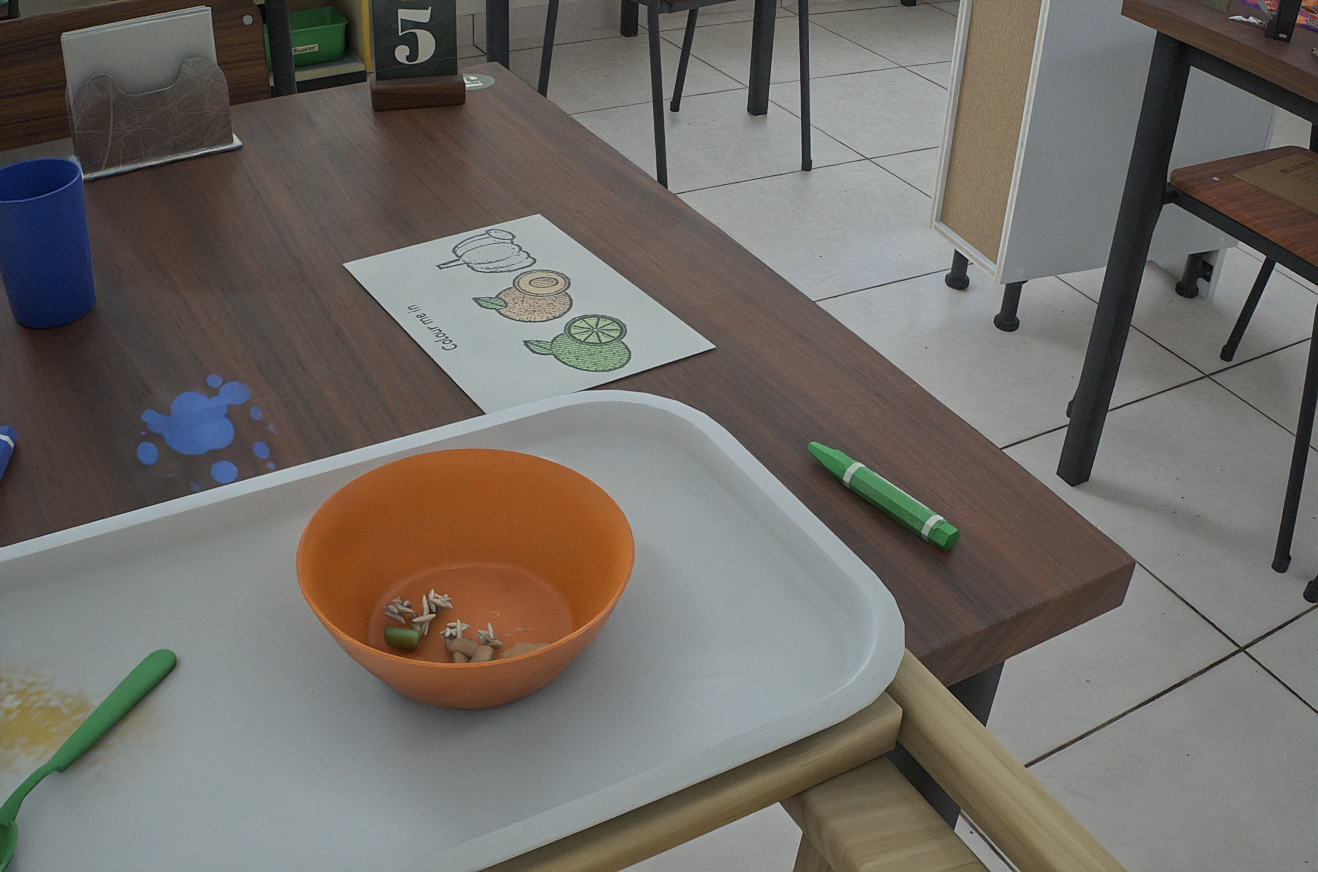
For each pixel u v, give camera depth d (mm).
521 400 708
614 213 913
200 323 765
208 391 704
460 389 717
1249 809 1416
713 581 532
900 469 673
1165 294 2492
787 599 525
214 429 673
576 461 597
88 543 506
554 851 421
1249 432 2090
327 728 454
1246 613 1708
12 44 1064
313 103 1079
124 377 712
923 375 2188
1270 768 1470
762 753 434
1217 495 1937
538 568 524
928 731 475
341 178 948
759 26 3041
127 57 917
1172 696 1573
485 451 524
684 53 3055
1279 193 1793
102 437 663
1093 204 2218
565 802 433
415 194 928
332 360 736
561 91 3254
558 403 604
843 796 475
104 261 829
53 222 717
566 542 518
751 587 530
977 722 477
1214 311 2446
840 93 3341
